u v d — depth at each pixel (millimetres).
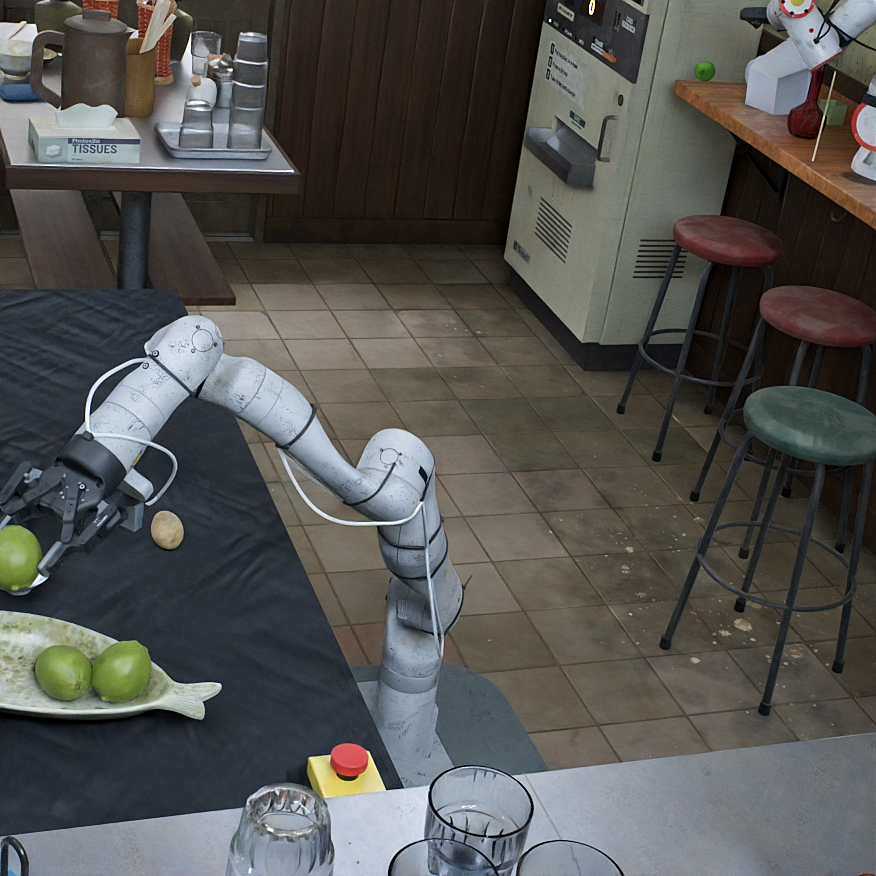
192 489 2270
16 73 3311
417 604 2362
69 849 1325
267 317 4712
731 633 3545
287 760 1777
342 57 5031
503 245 5530
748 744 3192
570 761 3064
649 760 1541
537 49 5241
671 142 4405
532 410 4405
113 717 1759
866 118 3407
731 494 4131
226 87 3336
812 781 1548
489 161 5377
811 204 4180
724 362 4615
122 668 1772
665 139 4394
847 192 3460
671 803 1488
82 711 1733
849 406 3248
